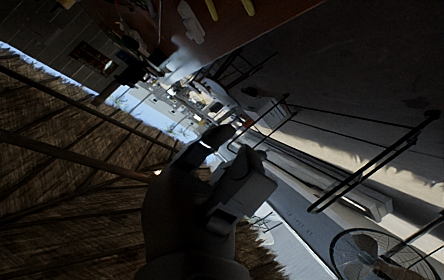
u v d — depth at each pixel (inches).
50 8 97.99
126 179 130.68
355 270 36.85
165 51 26.97
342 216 114.00
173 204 3.62
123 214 94.56
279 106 92.34
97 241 75.98
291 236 510.00
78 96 141.49
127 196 110.57
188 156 5.51
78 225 82.42
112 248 73.63
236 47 12.62
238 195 3.48
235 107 158.26
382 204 122.33
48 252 67.79
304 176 160.85
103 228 83.18
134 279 2.52
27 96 112.64
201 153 5.83
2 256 63.65
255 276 72.35
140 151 158.52
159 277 2.25
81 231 79.45
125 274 64.79
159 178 4.76
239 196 3.49
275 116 95.19
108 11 26.36
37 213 85.57
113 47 118.07
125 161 141.34
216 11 10.29
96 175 118.41
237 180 3.93
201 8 10.95
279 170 179.45
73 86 141.25
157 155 171.77
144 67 67.01
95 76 123.33
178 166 5.63
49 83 128.50
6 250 66.28
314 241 108.39
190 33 13.15
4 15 93.34
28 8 95.07
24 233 74.04
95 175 117.89
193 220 3.43
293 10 7.13
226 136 5.65
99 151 129.64
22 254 65.34
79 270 63.25
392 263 32.13
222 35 12.32
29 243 70.43
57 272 61.44
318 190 151.50
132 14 20.58
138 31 26.14
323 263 97.14
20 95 110.39
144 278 2.35
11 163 89.86
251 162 4.31
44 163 97.95
